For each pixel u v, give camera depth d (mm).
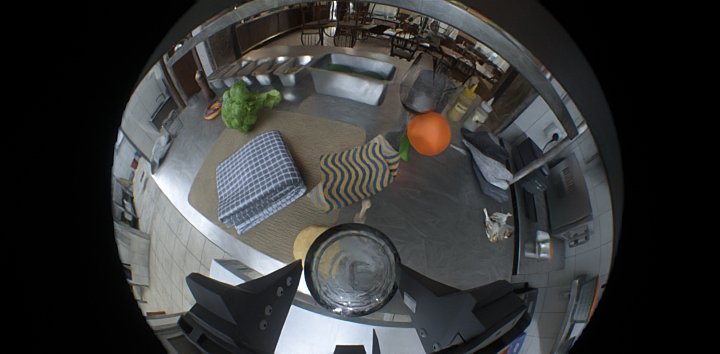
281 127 348
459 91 599
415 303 77
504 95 453
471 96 365
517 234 359
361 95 397
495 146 326
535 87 122
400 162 362
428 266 281
